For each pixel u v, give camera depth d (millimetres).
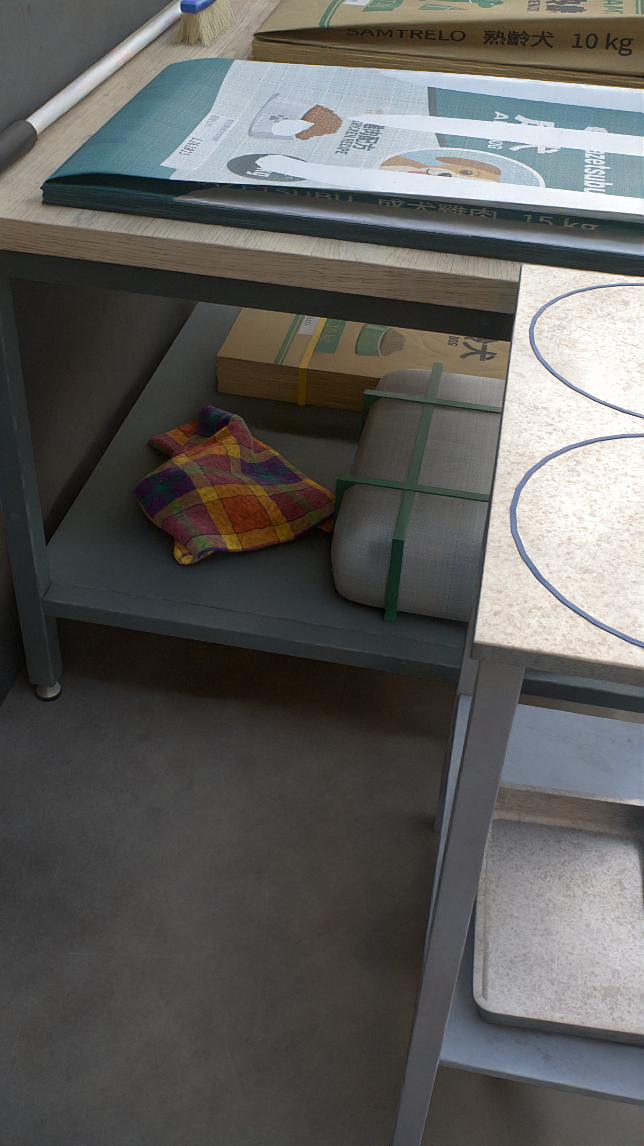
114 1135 1182
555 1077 981
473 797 730
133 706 1654
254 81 1440
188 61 1493
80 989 1307
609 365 895
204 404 1929
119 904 1396
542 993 1039
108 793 1529
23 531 1456
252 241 1144
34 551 1477
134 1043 1260
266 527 1631
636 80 1536
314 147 1300
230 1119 1200
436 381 1749
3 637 1613
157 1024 1278
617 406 845
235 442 1748
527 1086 1243
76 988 1308
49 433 1666
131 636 1769
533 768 1252
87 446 1837
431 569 1459
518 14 1533
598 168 1290
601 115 1408
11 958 1333
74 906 1391
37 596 1524
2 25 1324
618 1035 993
